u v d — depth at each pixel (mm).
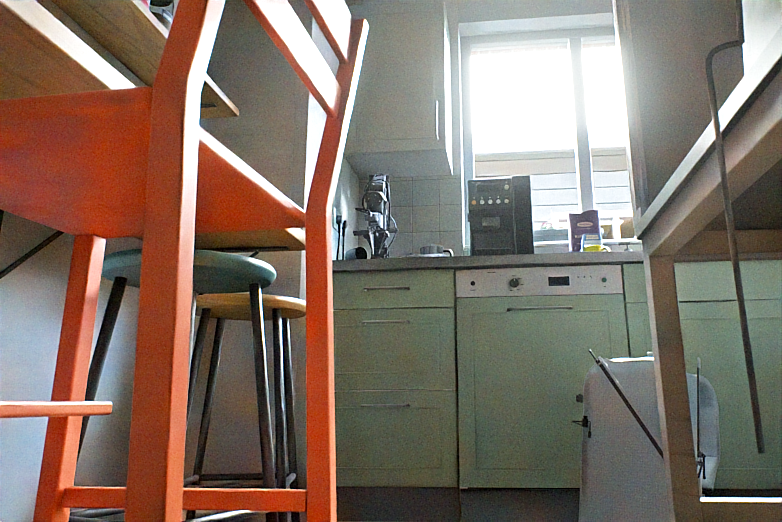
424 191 3044
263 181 765
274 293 2146
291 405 1692
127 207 814
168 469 458
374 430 2225
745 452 2078
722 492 2111
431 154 2798
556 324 2251
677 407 1173
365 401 2255
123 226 900
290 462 1667
